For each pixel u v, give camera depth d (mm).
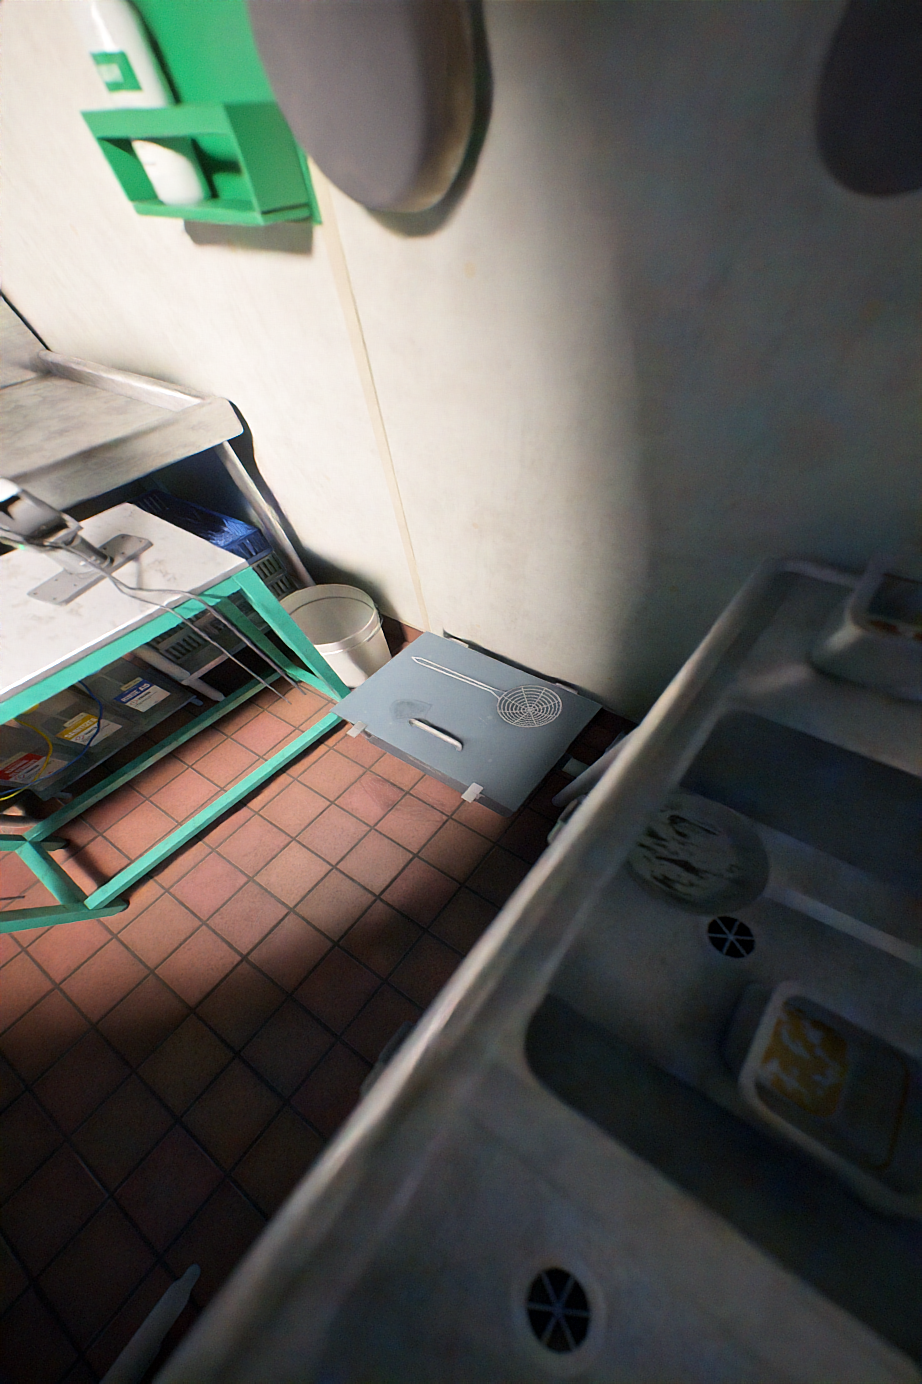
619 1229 237
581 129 346
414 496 853
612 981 546
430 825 1202
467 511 811
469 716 1035
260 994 990
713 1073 493
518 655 1227
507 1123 262
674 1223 237
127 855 1185
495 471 693
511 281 459
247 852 1176
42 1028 967
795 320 376
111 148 492
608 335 456
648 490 585
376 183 395
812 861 620
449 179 395
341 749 1350
